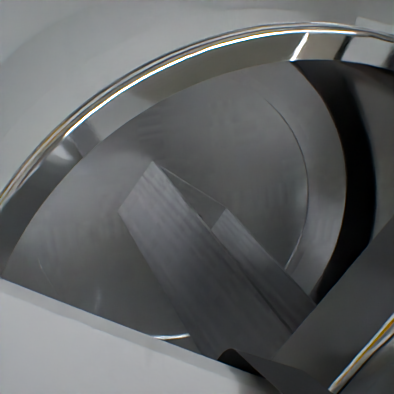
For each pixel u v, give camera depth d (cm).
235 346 12.6
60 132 11.1
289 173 19.3
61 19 18.5
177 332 19.8
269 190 19.3
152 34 12.6
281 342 11.8
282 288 15.9
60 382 6.7
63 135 11.1
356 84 17.1
